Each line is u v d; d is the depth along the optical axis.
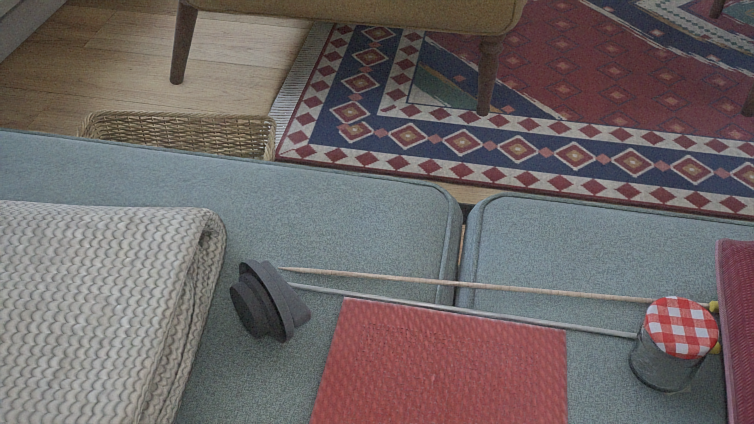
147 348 0.415
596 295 0.528
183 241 0.479
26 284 0.452
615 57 1.617
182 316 0.467
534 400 0.465
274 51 1.649
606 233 0.590
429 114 1.454
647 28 1.715
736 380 0.413
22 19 1.663
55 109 1.477
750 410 0.389
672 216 0.621
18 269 0.462
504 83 1.538
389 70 1.575
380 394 0.468
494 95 1.504
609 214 0.610
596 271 0.558
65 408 0.388
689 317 0.450
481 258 0.583
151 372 0.409
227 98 1.508
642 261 0.565
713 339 0.437
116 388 0.393
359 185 0.633
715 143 1.385
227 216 0.594
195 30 1.719
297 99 1.492
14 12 1.632
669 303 0.458
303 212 0.602
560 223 0.601
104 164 0.648
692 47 1.650
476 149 1.369
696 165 1.336
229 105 1.489
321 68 1.581
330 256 0.566
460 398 0.467
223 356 0.492
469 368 0.483
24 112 1.469
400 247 0.577
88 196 0.612
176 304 0.449
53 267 0.464
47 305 0.439
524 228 0.598
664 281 0.547
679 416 0.459
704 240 0.582
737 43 1.664
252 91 1.528
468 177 1.309
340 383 0.474
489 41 1.310
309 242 0.576
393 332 0.506
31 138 0.681
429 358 0.490
